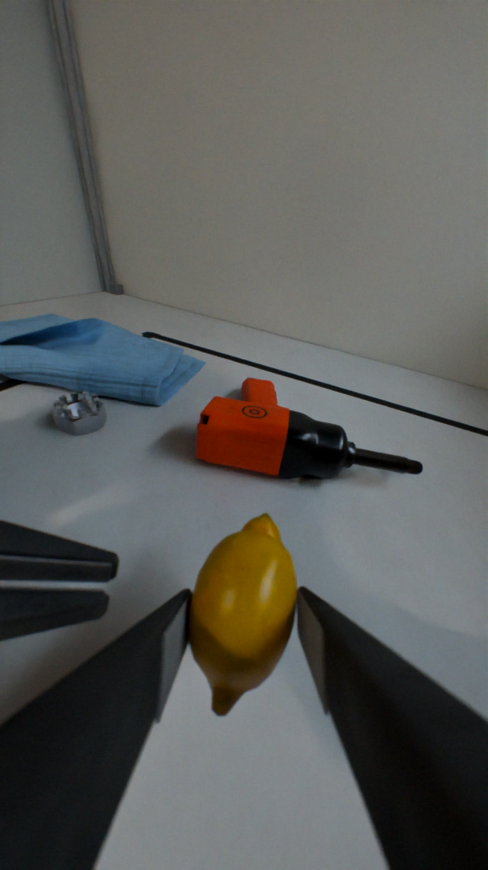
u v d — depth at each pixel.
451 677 0.178
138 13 0.502
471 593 0.225
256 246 0.635
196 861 0.114
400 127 0.458
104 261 0.775
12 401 0.344
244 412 0.282
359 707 0.060
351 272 0.593
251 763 0.137
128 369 0.399
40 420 0.323
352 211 0.539
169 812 0.122
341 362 0.623
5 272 0.600
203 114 0.545
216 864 0.114
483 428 0.462
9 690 0.146
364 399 0.487
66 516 0.230
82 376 0.359
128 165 0.645
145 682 0.070
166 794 0.126
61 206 0.658
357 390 0.514
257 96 0.502
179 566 0.211
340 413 0.435
